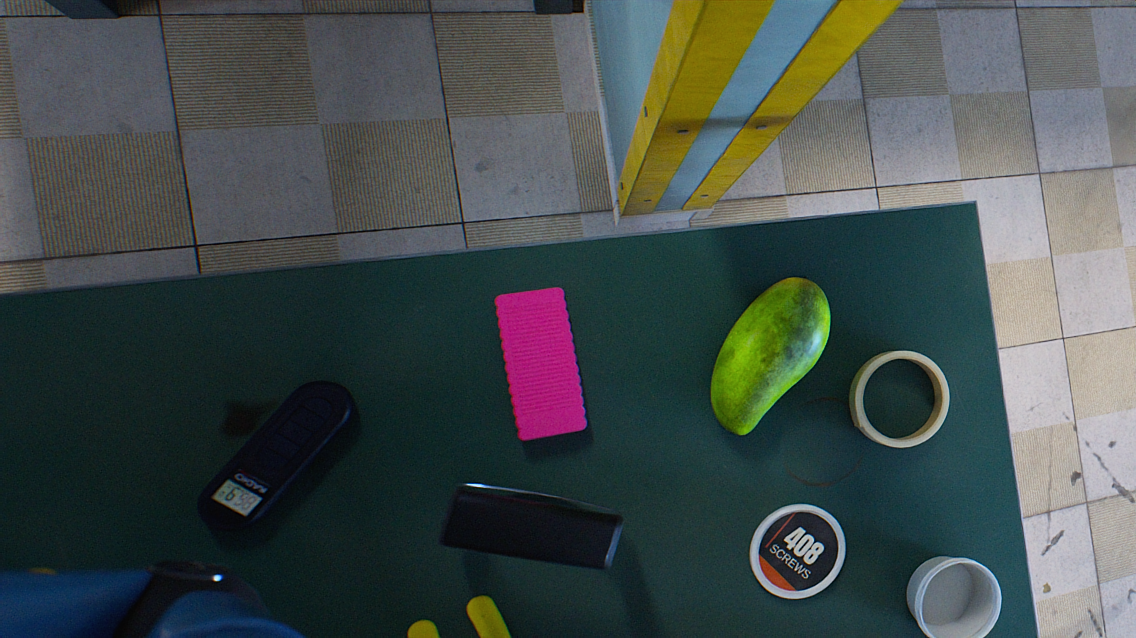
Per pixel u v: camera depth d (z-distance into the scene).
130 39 1.406
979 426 1.065
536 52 1.619
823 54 0.810
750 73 0.844
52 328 0.759
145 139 1.408
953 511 1.049
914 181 1.874
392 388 0.848
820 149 1.803
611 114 1.498
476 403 0.873
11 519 0.745
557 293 0.901
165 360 0.786
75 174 1.375
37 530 0.750
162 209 1.412
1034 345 1.961
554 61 1.629
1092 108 2.038
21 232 1.349
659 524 0.930
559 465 0.898
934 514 1.040
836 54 0.815
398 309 0.852
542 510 0.780
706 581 0.945
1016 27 1.976
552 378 0.886
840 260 1.012
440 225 1.552
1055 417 1.972
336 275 0.835
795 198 1.781
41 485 0.752
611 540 0.801
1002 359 1.931
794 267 0.992
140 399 0.779
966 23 1.932
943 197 1.896
